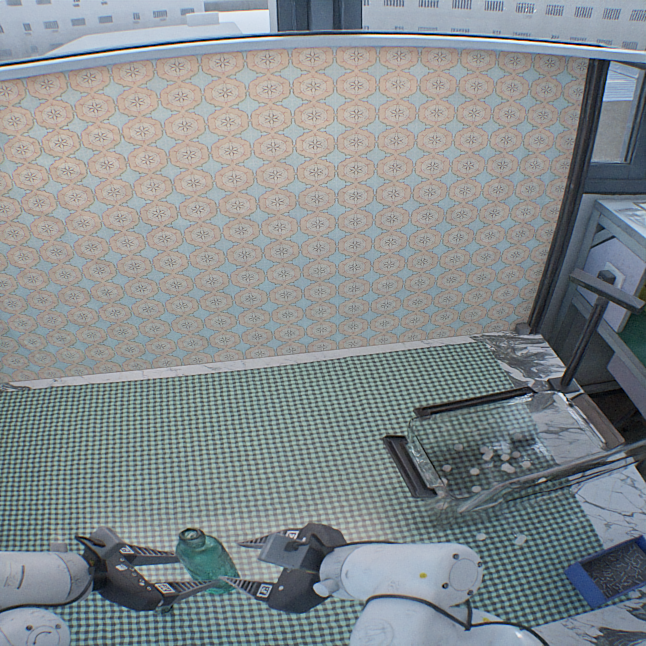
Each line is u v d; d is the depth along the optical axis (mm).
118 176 979
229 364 1402
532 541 966
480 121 1009
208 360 1397
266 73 873
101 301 1198
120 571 592
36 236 1039
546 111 1005
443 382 1343
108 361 1342
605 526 982
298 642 805
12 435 1190
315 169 1045
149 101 874
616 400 2228
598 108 978
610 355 2044
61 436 1194
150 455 1161
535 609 840
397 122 990
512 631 424
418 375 1364
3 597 455
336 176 1064
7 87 790
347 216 1141
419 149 1043
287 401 1297
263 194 1069
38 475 1098
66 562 534
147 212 1052
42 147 896
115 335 1281
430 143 1035
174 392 1320
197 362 1396
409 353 1429
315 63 871
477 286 1355
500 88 954
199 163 992
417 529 1007
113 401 1292
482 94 961
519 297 1409
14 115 833
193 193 1039
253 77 875
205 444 1190
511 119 1012
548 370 1370
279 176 1044
